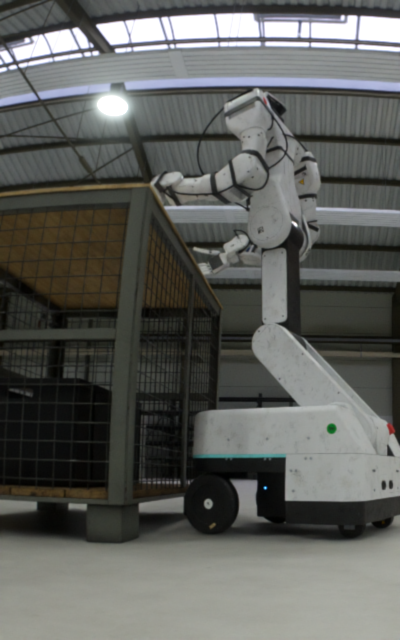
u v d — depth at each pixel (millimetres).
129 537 1423
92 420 1656
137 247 1446
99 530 1362
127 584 861
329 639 603
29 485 1501
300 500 1567
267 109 1821
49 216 1589
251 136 1771
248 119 1771
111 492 1359
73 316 2569
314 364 1786
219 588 869
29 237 1724
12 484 1494
